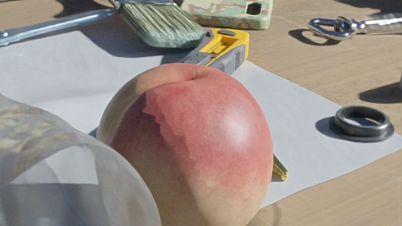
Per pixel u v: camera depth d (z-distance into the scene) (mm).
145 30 579
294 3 716
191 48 597
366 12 704
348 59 597
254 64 575
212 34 576
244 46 564
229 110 336
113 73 547
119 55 577
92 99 491
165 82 354
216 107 334
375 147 466
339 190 423
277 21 668
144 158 327
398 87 554
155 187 328
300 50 609
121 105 349
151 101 333
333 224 393
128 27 635
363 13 701
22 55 570
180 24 605
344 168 442
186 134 325
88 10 672
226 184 330
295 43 623
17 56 568
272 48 610
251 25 644
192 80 350
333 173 436
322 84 552
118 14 663
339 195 419
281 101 520
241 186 335
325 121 495
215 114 332
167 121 327
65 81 531
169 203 329
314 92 539
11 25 631
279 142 466
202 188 327
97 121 472
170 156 325
